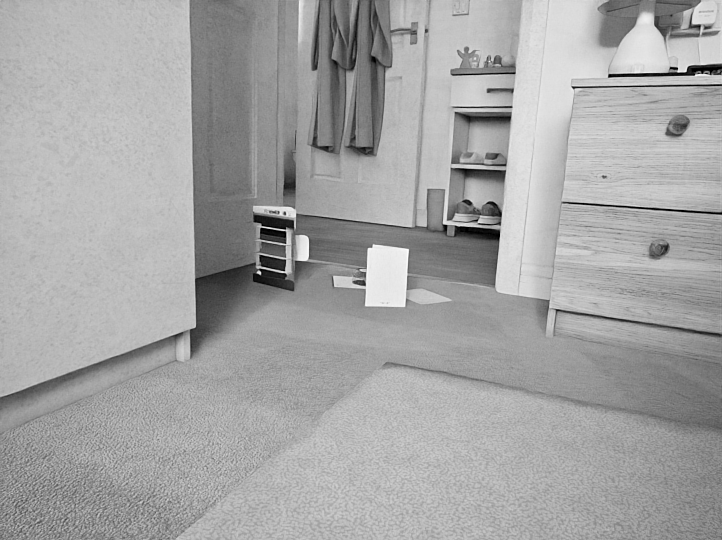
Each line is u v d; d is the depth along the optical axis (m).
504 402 0.860
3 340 0.676
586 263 1.144
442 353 1.094
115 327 0.826
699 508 0.612
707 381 1.007
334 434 0.740
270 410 0.822
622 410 0.849
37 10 0.662
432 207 2.922
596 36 1.412
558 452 0.718
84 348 0.782
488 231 2.961
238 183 1.738
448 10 2.879
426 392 0.885
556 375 1.005
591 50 1.423
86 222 0.758
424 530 0.556
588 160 1.110
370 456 0.689
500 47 2.793
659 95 1.037
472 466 0.677
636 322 1.152
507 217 1.579
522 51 1.489
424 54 2.822
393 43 2.902
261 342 1.113
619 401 0.905
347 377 0.956
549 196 1.528
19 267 0.683
